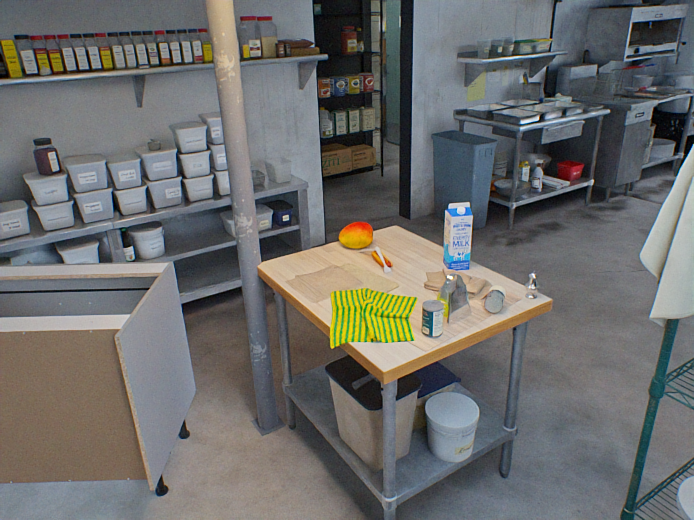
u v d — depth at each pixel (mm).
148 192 3193
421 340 1721
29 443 2062
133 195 3069
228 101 1975
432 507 2169
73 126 3306
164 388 2207
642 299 3601
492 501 2188
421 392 2104
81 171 2885
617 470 2315
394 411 1745
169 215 3163
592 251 4299
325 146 5999
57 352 1898
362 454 2040
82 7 3138
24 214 2833
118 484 2324
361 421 1927
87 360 1911
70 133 3309
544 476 2295
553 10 5108
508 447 2213
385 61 7574
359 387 1915
